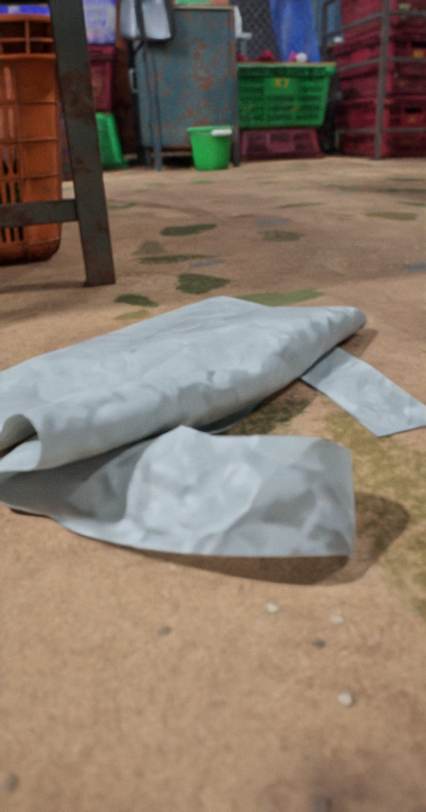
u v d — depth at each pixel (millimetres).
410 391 357
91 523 238
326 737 154
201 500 224
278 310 443
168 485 234
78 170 578
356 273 647
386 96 2893
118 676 176
